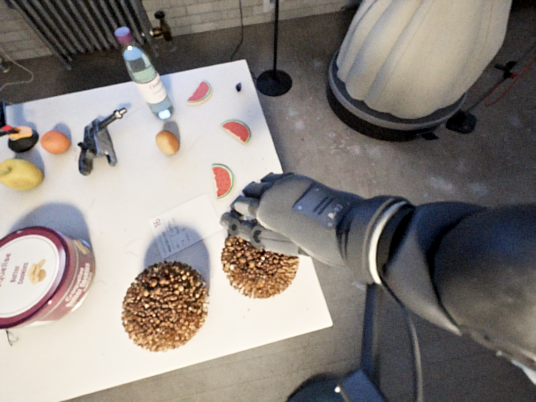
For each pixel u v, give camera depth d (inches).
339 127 61.82
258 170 23.68
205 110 27.00
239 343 17.82
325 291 46.28
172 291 14.96
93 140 22.88
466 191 53.64
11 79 72.93
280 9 77.49
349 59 53.48
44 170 24.47
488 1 39.20
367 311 5.72
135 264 20.38
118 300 19.28
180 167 24.10
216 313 18.68
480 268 3.82
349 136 60.60
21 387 17.15
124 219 22.05
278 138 61.04
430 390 39.71
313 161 58.00
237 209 10.18
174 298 14.55
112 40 68.21
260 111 26.69
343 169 56.86
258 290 15.27
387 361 41.48
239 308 18.77
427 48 42.78
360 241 5.79
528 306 3.33
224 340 17.93
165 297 15.28
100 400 40.57
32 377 17.37
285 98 66.37
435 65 43.15
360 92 54.00
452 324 4.50
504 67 48.18
